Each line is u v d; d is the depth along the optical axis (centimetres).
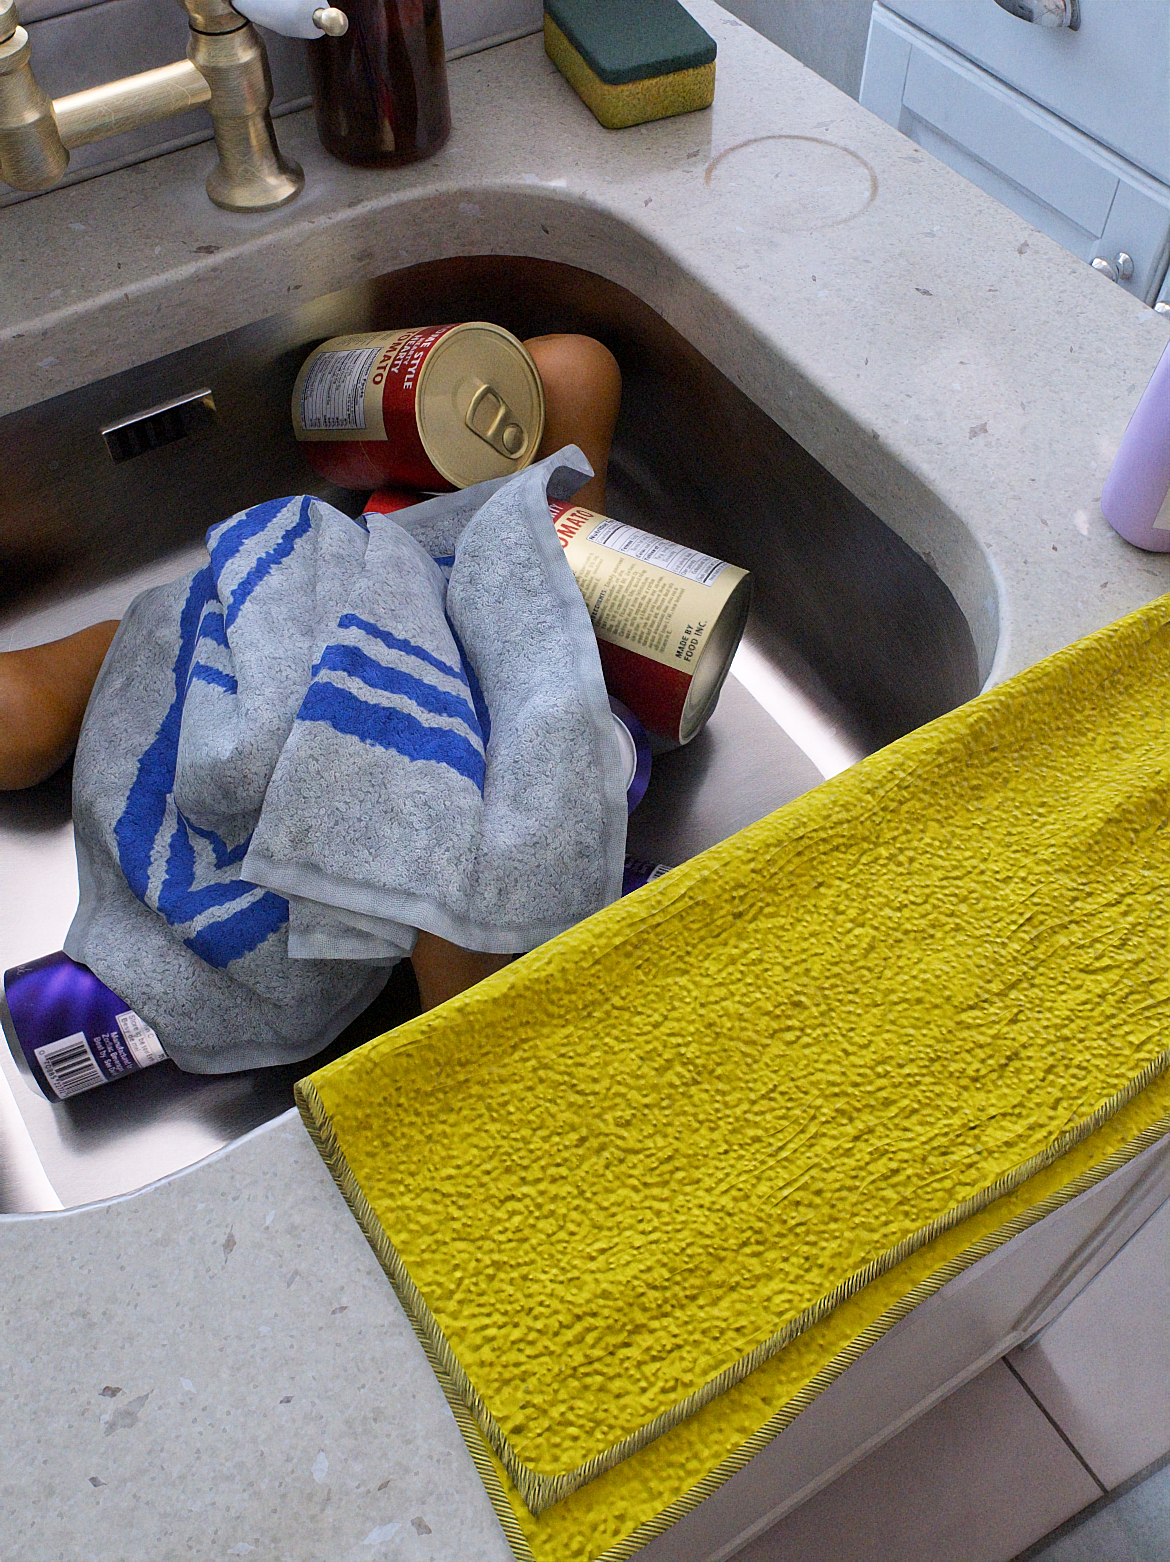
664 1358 37.5
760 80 76.4
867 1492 117.0
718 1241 39.1
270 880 52.2
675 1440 36.6
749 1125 41.3
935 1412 120.5
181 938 56.6
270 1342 38.4
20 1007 56.6
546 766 54.4
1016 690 49.5
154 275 67.0
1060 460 58.4
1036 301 64.6
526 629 57.9
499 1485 36.1
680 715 59.3
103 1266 39.7
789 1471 83.2
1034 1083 41.9
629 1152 40.9
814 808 47.3
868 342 63.1
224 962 55.8
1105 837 46.5
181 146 73.4
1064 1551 113.8
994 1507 116.2
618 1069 42.4
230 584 57.0
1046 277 65.7
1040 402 60.5
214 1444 36.9
